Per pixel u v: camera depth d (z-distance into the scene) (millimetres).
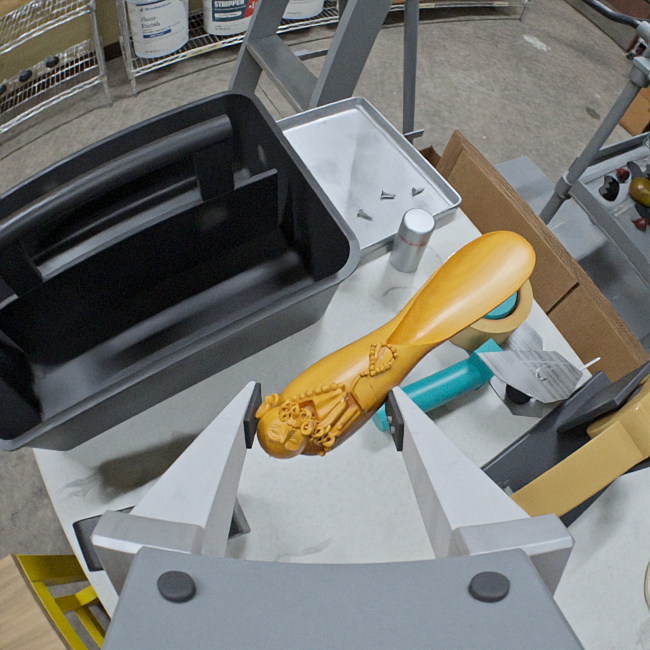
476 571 61
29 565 295
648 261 835
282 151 434
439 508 97
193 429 383
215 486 92
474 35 2319
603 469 347
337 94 773
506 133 1876
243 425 133
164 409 383
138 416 372
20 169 1239
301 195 434
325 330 465
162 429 374
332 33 2020
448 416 450
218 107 459
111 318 405
